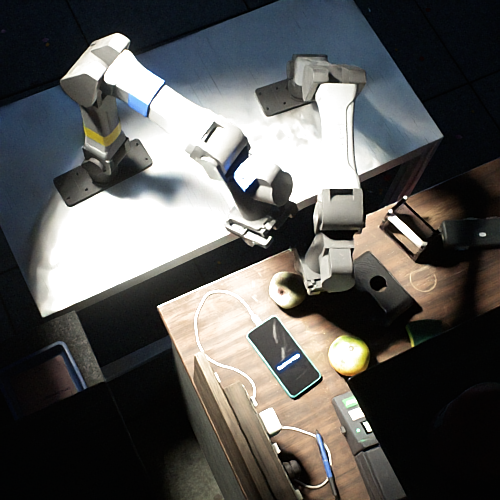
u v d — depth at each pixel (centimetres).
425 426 93.4
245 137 134.7
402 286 169.8
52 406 61.5
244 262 254.6
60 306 162.3
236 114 181.6
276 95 183.0
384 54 190.5
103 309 245.6
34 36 279.1
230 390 145.6
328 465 157.6
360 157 180.0
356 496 157.2
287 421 161.4
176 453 231.7
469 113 281.2
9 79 272.2
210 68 185.5
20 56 275.7
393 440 92.6
